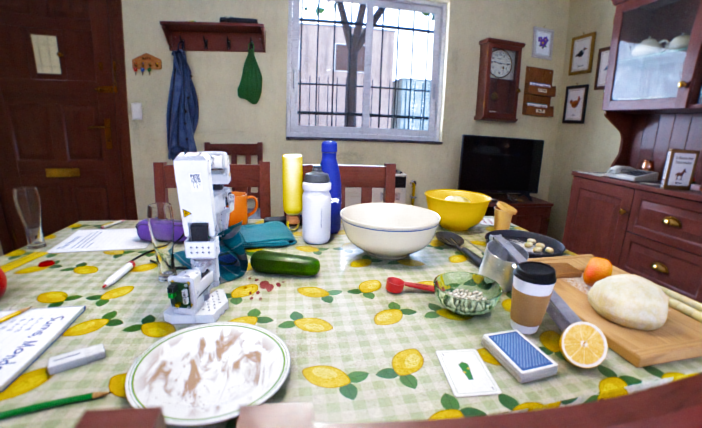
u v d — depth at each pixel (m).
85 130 2.246
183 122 2.223
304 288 0.671
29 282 0.609
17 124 2.148
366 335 0.526
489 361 0.467
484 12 2.577
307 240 0.916
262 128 2.489
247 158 2.471
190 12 2.195
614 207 1.896
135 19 2.135
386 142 2.691
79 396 0.351
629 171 1.910
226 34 2.263
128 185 2.377
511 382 0.424
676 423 0.178
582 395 0.398
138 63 2.196
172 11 2.170
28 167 2.222
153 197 2.449
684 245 1.503
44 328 0.463
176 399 0.361
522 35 2.681
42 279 0.625
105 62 2.165
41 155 2.226
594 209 2.043
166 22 2.016
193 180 0.528
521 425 0.168
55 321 0.482
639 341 0.477
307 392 0.400
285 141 2.544
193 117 2.351
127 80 2.220
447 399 0.396
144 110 2.292
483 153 2.609
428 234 0.789
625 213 1.820
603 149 2.459
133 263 0.703
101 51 2.143
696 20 1.558
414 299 0.645
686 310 0.551
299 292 0.654
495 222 1.113
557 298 0.551
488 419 0.173
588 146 2.603
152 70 2.238
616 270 0.752
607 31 2.356
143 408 0.154
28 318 0.485
